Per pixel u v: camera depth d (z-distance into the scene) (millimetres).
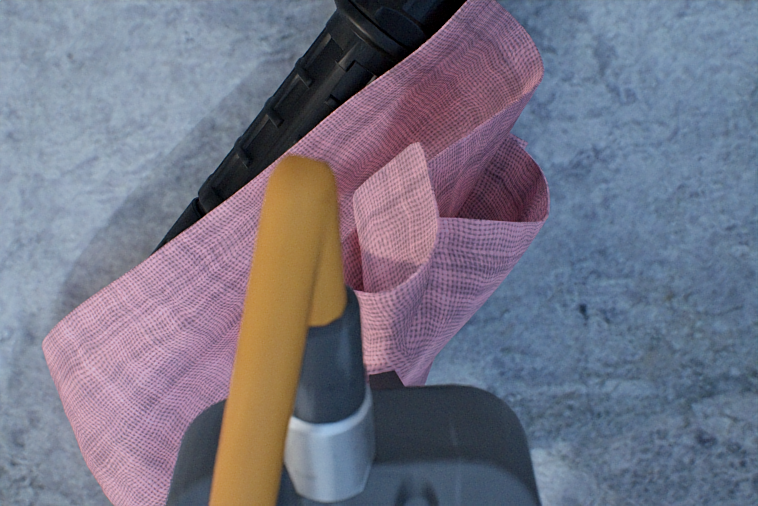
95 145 463
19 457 492
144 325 453
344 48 429
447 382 488
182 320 451
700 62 460
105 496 496
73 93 459
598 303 481
